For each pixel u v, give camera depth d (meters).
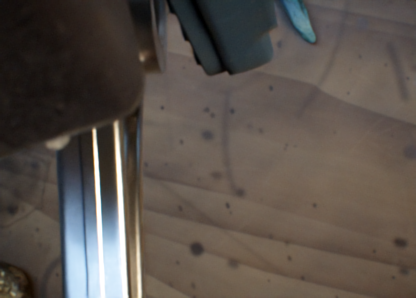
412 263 0.470
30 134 0.060
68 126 0.060
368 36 0.484
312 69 0.499
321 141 0.496
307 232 0.499
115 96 0.058
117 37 0.055
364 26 0.485
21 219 0.593
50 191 0.581
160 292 0.542
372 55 0.483
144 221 0.548
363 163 0.485
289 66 0.506
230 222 0.521
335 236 0.491
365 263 0.483
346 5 0.490
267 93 0.512
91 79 0.054
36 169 0.587
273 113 0.510
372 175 0.482
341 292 0.489
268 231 0.510
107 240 0.127
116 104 0.059
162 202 0.542
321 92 0.497
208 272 0.527
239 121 0.520
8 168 0.599
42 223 0.584
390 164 0.477
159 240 0.543
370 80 0.484
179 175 0.537
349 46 0.489
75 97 0.056
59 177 0.128
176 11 0.105
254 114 0.515
